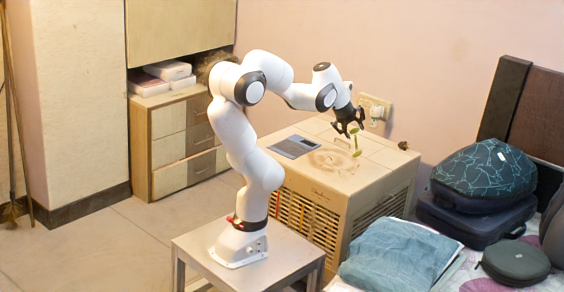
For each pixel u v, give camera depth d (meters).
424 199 2.270
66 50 2.630
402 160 2.590
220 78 1.879
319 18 2.976
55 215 2.878
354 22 2.849
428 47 2.637
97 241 2.845
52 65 2.606
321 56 3.033
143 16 2.865
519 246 2.097
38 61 2.553
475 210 2.162
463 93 2.591
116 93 2.904
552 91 2.287
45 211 2.862
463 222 2.159
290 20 3.099
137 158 3.098
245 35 3.338
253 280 2.085
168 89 3.097
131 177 3.185
